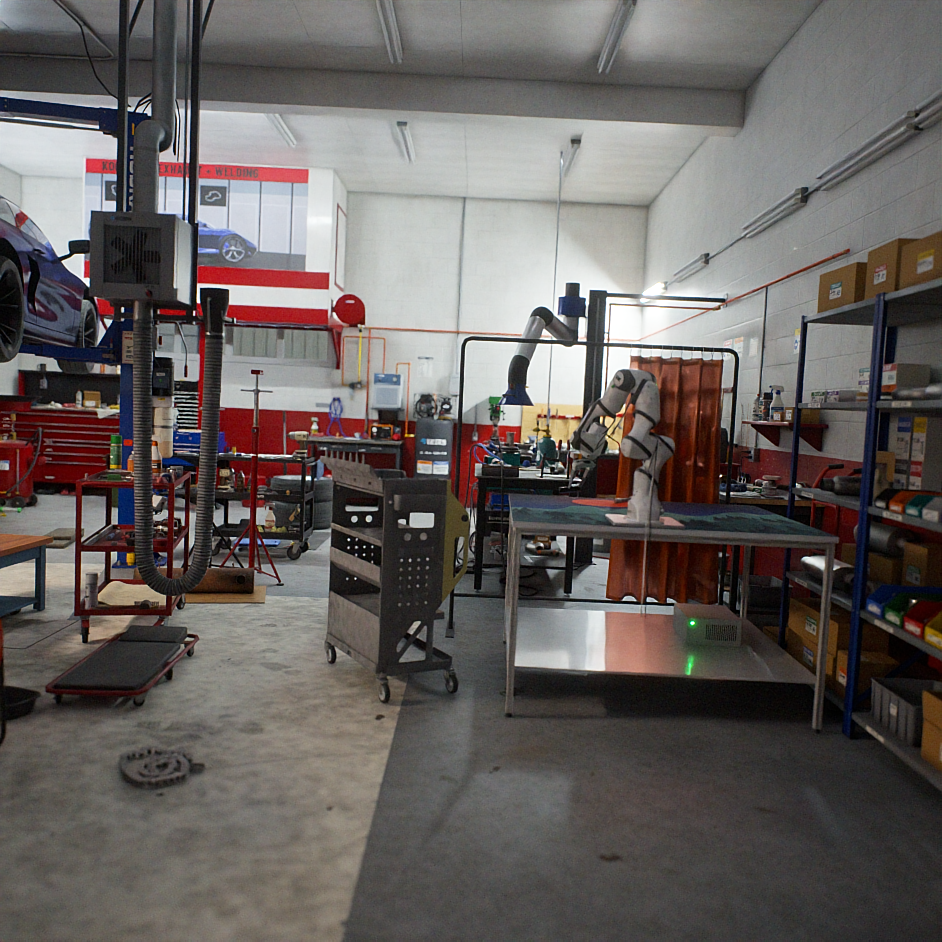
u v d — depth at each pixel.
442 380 12.265
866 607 3.866
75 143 10.374
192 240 4.664
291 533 7.647
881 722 3.760
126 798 3.016
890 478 4.493
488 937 2.318
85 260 10.993
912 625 3.460
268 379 12.281
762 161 7.180
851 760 3.670
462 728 3.827
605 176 10.718
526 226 12.123
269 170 10.930
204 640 5.018
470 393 12.279
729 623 4.531
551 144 9.544
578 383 12.278
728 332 7.930
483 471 6.643
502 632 5.518
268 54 7.428
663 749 3.694
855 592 3.930
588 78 7.623
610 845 2.846
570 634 4.627
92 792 3.049
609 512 4.463
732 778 3.427
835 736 3.946
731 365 7.788
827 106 5.851
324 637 5.203
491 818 2.995
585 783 3.316
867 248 5.141
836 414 5.472
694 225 9.403
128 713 3.817
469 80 7.725
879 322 3.818
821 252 5.837
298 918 2.363
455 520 4.271
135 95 7.719
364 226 12.112
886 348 4.760
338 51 7.294
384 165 10.694
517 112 7.746
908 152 4.695
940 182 4.349
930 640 3.321
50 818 2.850
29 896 2.406
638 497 4.016
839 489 4.384
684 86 7.702
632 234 12.138
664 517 4.209
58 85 7.709
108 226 4.431
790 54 6.626
